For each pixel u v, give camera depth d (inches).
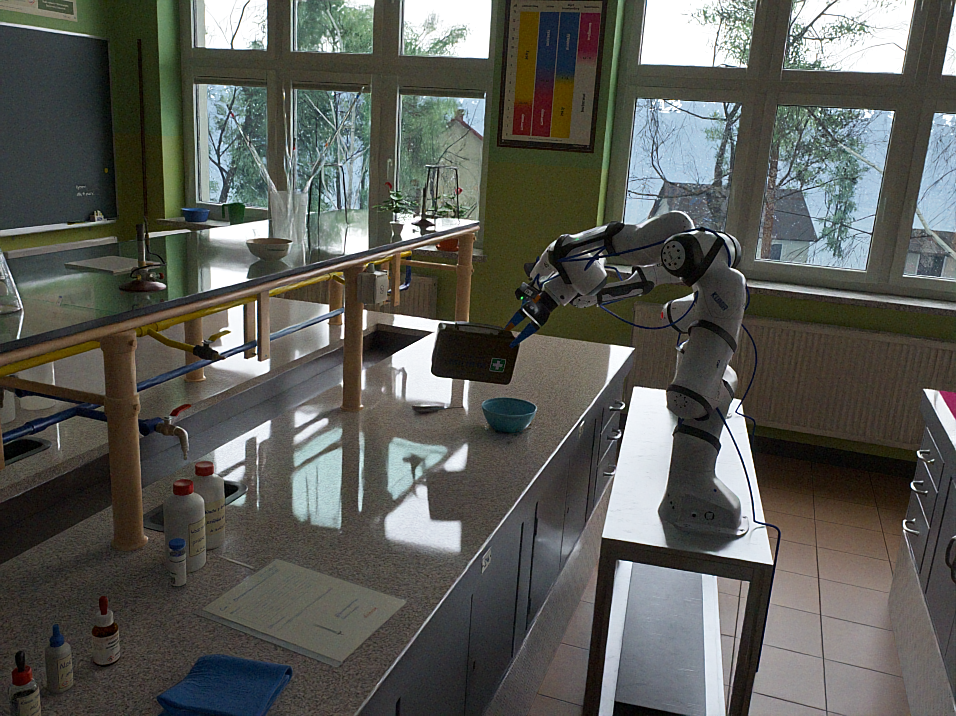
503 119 194.96
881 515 163.97
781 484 175.80
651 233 81.71
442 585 64.13
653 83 190.64
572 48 186.18
